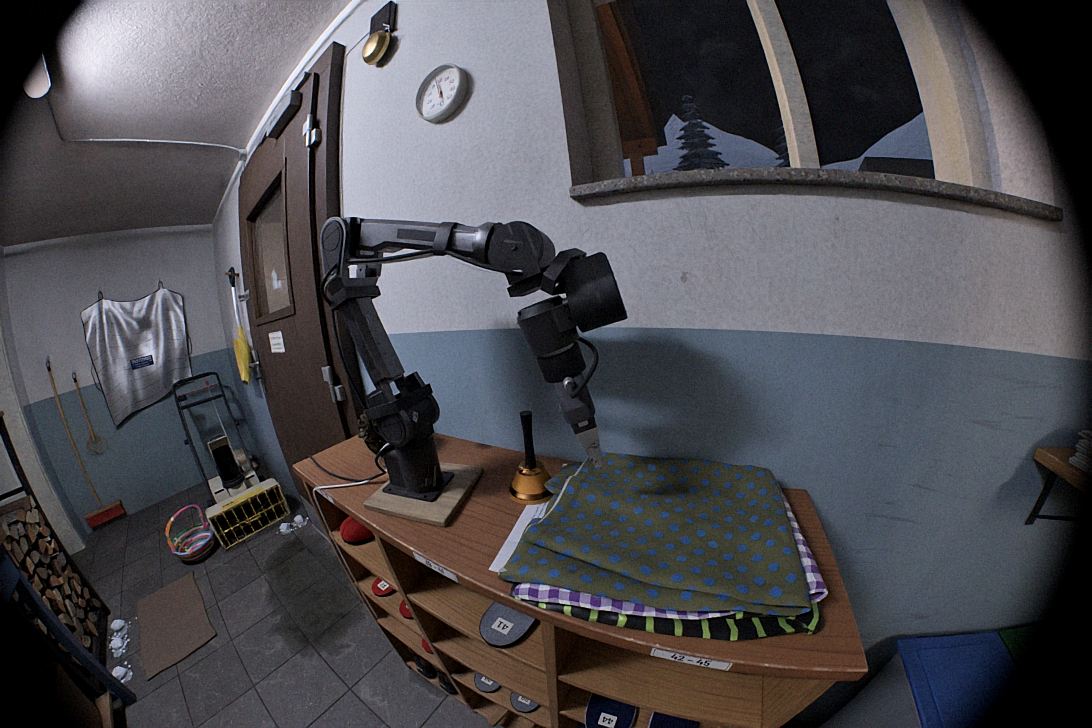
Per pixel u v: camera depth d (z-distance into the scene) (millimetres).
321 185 663
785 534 234
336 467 554
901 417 249
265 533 1412
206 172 1113
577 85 440
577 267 292
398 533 375
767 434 366
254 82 680
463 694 587
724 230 333
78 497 860
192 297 1776
